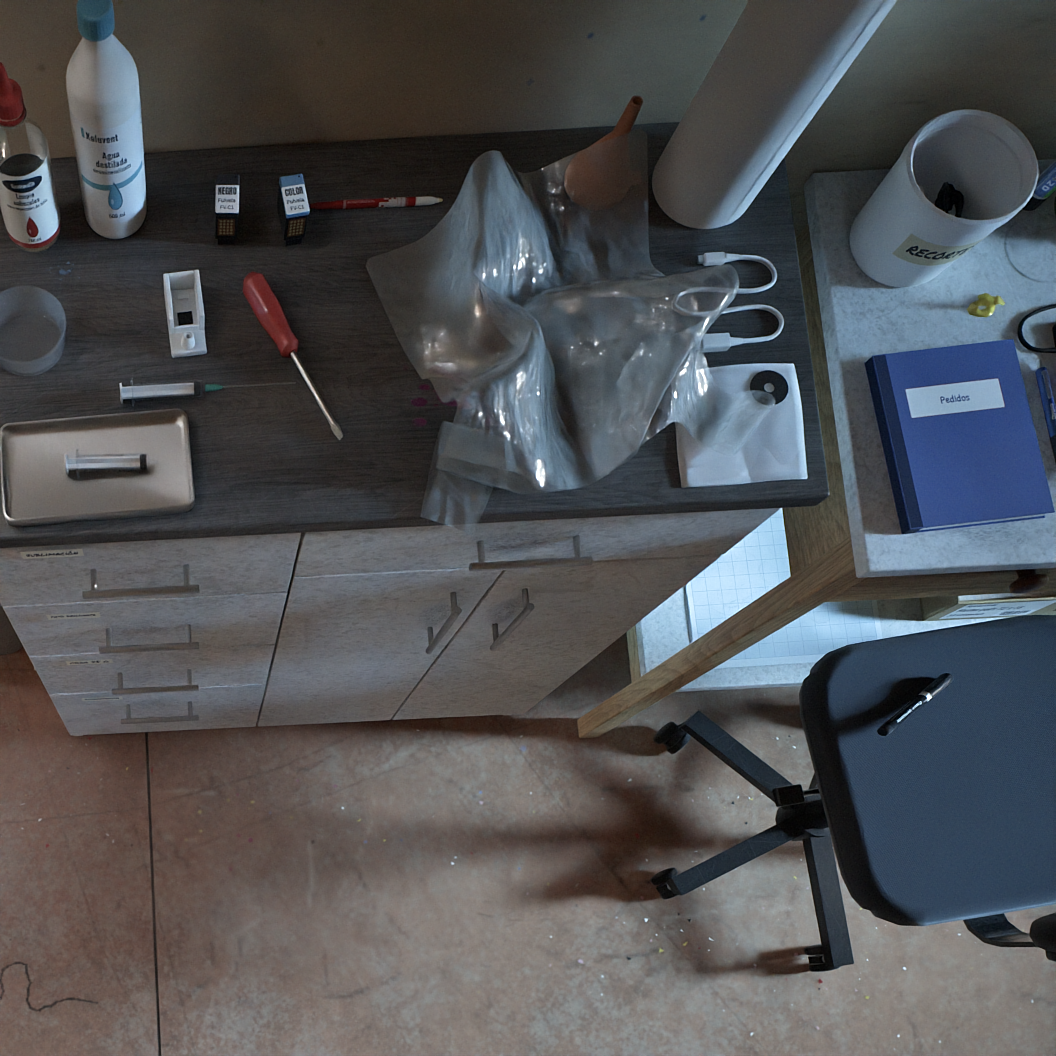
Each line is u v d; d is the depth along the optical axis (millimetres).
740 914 1678
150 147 933
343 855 1702
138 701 1474
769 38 747
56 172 932
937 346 970
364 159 928
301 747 1727
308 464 891
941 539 945
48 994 1680
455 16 819
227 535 901
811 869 1588
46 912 1697
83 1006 1676
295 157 930
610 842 1697
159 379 904
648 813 1702
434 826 1705
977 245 983
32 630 1157
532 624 1216
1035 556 941
